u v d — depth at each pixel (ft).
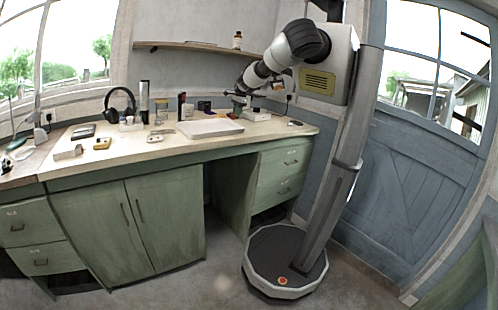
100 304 1.894
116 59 2.588
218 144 2.580
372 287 3.167
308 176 4.647
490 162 1.277
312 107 4.189
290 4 3.925
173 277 3.126
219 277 3.379
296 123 4.058
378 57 1.502
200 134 2.459
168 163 2.313
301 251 2.748
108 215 1.912
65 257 1.443
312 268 2.932
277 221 5.207
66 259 1.457
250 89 2.368
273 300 2.728
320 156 4.273
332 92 1.783
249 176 3.679
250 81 2.200
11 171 0.781
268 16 4.234
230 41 3.976
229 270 3.590
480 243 1.204
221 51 3.468
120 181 1.921
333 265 3.898
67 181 1.419
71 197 1.484
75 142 1.827
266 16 4.200
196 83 3.946
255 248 3.311
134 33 2.586
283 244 3.476
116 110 2.711
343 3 1.607
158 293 2.679
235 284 3.283
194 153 2.517
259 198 3.772
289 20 4.108
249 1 3.707
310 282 2.670
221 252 4.018
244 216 4.101
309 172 4.604
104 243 1.955
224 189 4.645
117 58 2.593
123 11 2.192
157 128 2.717
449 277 1.649
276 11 4.293
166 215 2.554
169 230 2.689
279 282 2.651
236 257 3.952
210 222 4.880
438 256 2.096
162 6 2.643
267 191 3.850
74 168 1.383
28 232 0.934
